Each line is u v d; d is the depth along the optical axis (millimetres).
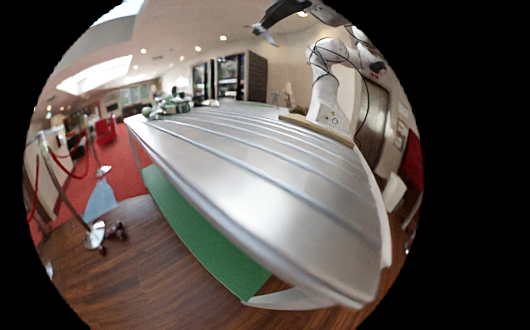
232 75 2346
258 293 469
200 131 248
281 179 119
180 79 5029
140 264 561
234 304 426
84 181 1212
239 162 147
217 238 547
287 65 1911
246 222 81
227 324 323
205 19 1112
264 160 150
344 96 884
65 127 3068
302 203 93
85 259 409
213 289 501
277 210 89
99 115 5096
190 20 1077
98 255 498
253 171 136
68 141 1379
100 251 490
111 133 2461
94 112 4661
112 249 585
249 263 444
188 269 592
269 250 71
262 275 394
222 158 165
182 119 377
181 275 556
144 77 5395
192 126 293
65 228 507
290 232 72
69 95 1456
